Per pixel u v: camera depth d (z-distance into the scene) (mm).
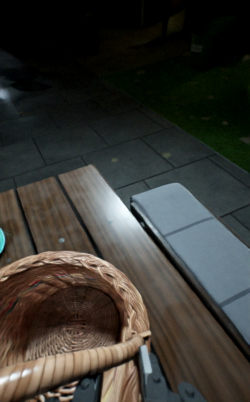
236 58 3024
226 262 712
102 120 2237
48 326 388
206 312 383
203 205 895
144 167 1699
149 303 400
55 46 4123
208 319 376
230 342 357
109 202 574
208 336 361
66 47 4073
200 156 1734
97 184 623
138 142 1928
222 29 2934
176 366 345
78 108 2467
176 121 2126
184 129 2012
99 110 2391
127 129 2085
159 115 2211
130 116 2246
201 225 814
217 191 1476
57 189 622
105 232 512
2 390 135
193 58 2936
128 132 2048
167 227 821
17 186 1666
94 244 535
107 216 543
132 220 529
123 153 1839
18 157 1920
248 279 669
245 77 2648
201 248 753
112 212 551
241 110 2184
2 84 3137
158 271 440
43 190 624
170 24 4240
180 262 741
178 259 749
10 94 2902
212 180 1548
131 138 1979
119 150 1872
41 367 141
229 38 3401
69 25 3481
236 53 3123
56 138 2076
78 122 2249
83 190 611
